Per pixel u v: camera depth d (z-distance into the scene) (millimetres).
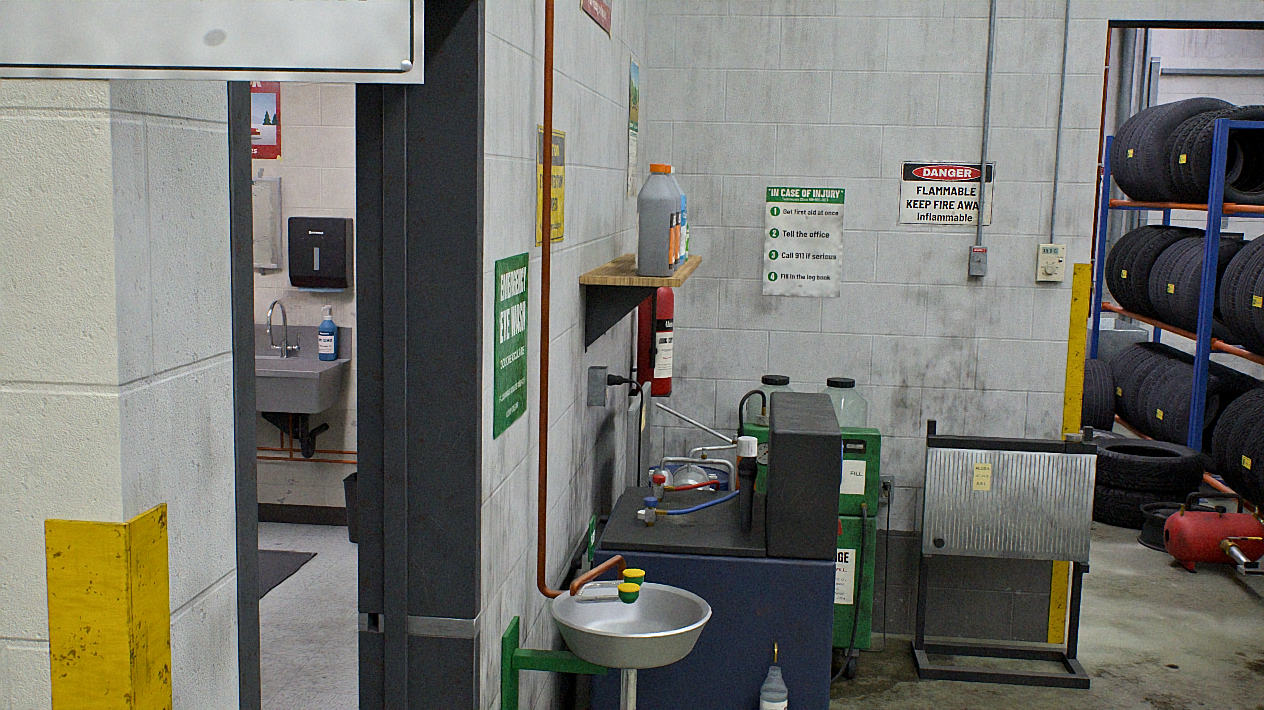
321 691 4330
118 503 938
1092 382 8551
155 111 966
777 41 4772
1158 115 8155
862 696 4398
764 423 4427
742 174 4852
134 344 947
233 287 1116
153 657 985
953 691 4461
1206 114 7620
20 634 961
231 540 1137
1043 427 4857
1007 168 4744
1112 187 12185
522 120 2406
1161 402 7758
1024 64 4688
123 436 936
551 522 2934
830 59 4760
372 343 2098
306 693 4310
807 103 4791
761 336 4927
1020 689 4493
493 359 2226
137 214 944
